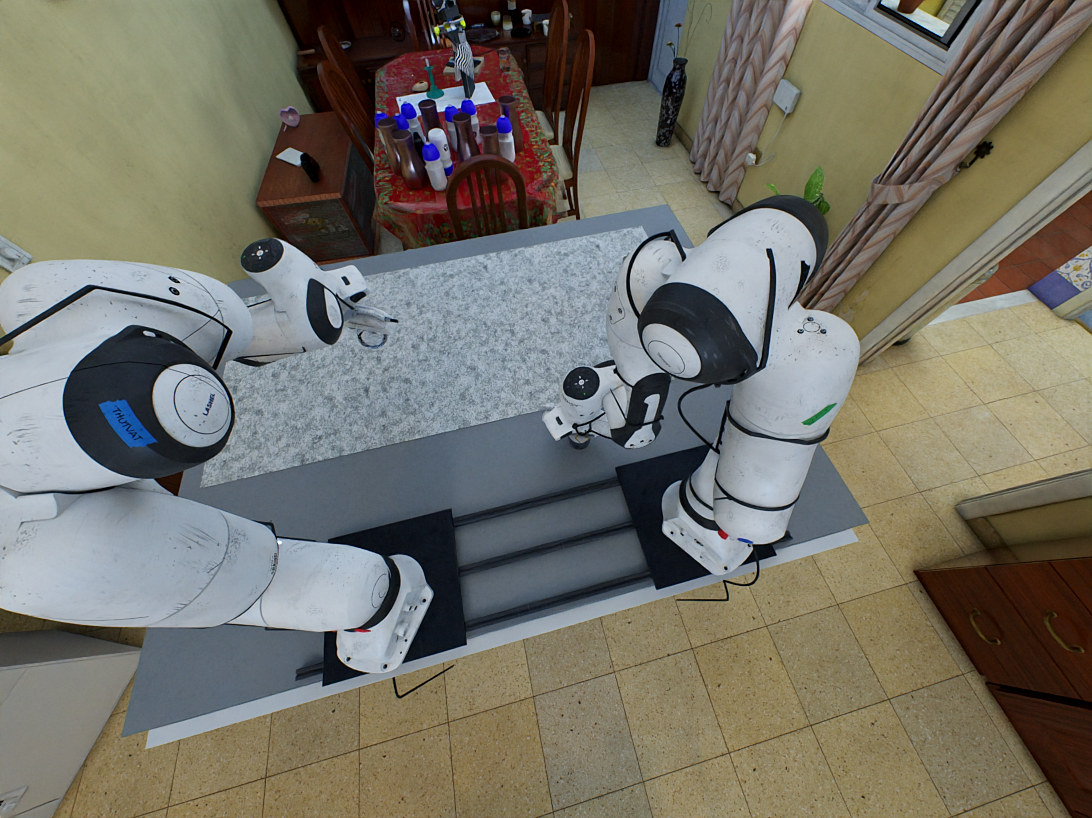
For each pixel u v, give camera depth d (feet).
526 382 3.548
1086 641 3.521
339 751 4.418
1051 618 3.738
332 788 4.266
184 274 1.225
